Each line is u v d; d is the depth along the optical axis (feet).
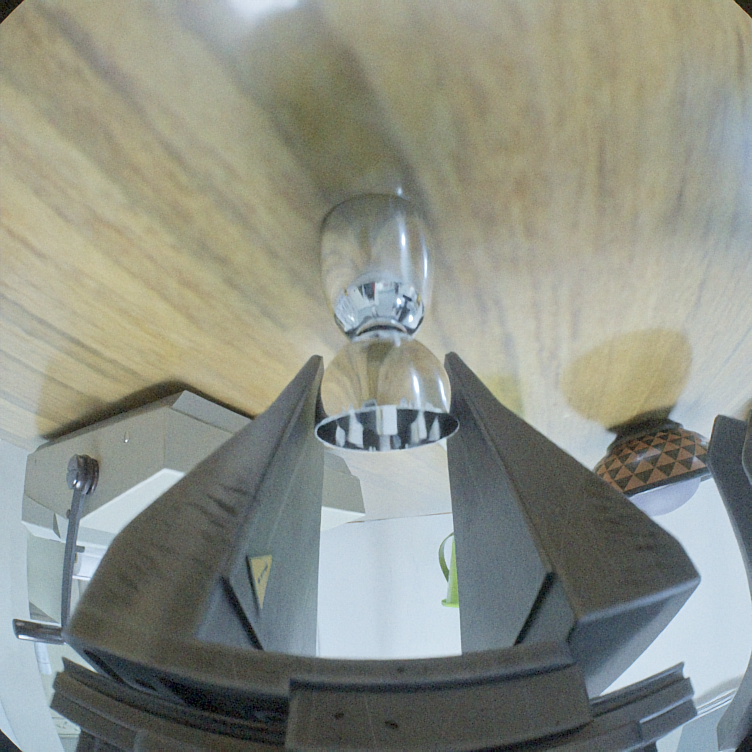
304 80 0.214
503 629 0.181
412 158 0.282
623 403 0.823
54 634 0.462
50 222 0.277
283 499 0.220
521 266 0.404
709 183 0.264
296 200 0.315
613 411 0.869
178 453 0.552
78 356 0.510
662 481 0.780
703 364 0.654
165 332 0.478
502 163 0.284
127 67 0.170
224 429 0.671
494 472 0.209
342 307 0.299
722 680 1.216
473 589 0.247
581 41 0.173
